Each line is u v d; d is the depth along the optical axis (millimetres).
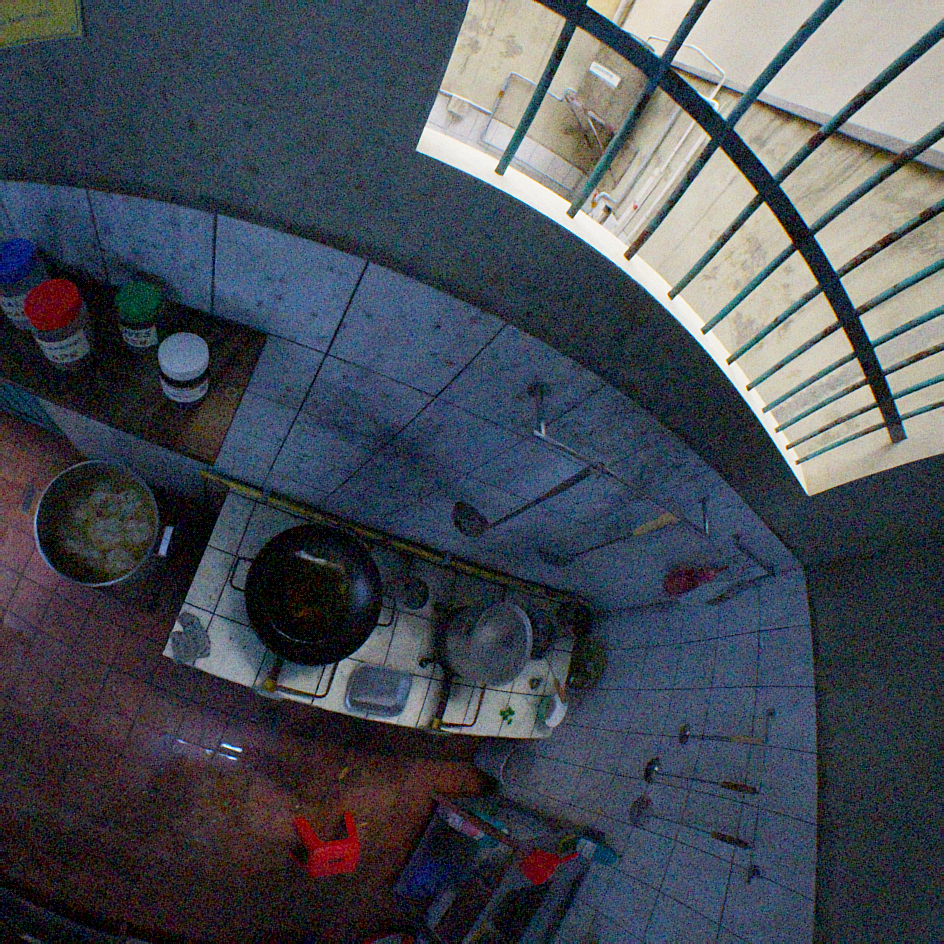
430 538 1156
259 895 1017
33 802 1187
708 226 773
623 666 953
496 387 501
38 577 1688
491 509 828
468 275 375
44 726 1382
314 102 279
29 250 499
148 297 509
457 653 917
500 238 318
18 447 1963
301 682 1046
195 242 495
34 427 2018
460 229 333
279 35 228
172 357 469
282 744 1426
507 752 1169
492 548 1040
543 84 183
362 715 1000
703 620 616
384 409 667
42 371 560
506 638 860
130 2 218
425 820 1202
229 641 1094
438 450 708
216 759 1384
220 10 217
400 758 1384
